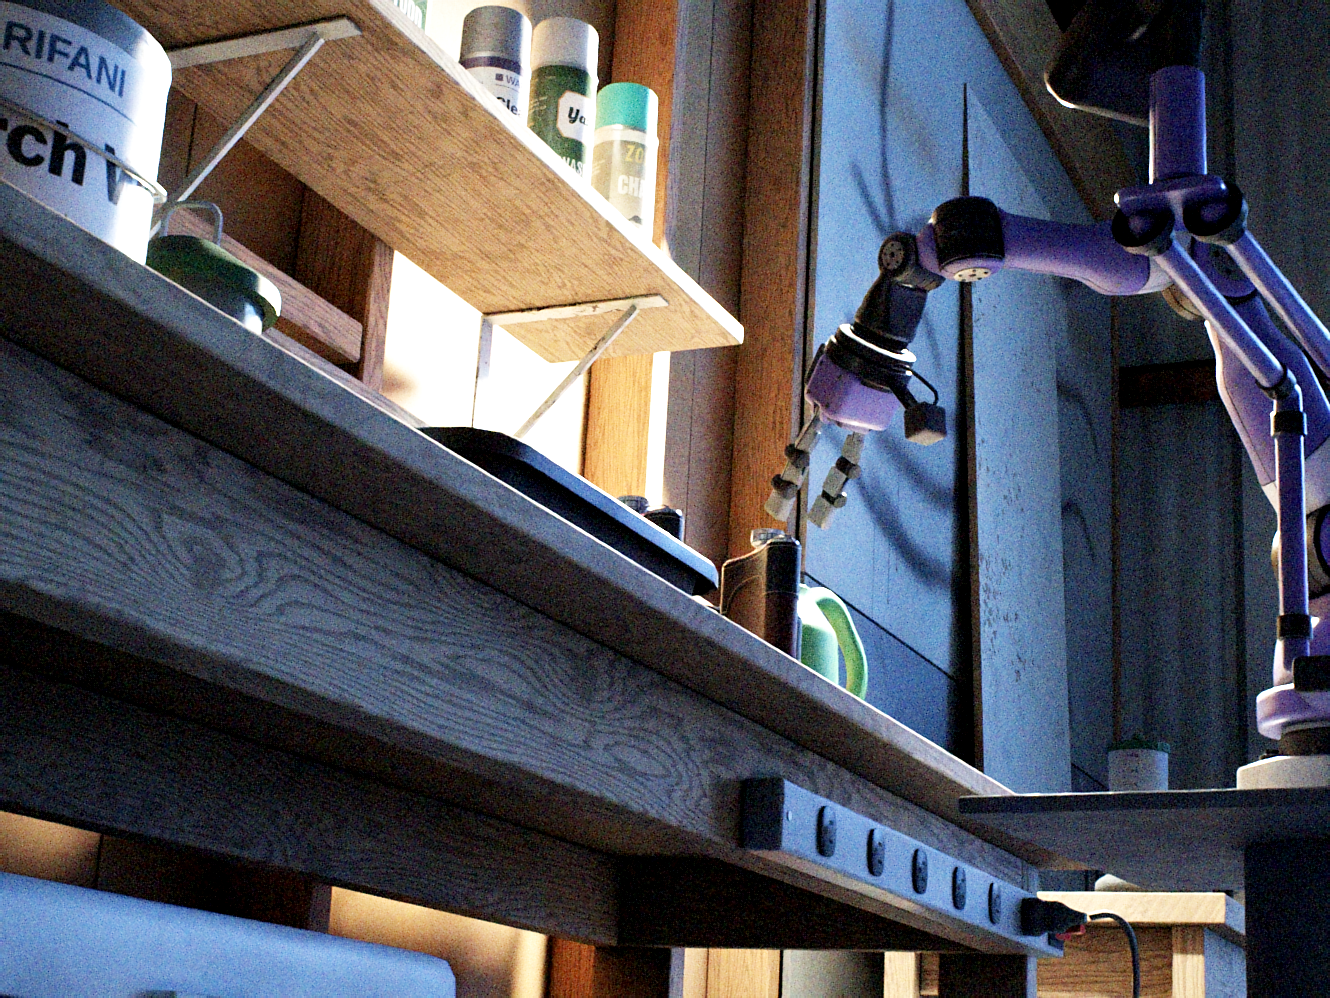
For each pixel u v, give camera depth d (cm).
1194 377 484.9
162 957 96.0
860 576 311.0
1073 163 446.0
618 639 123.0
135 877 173.0
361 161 180.7
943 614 347.4
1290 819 139.4
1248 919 151.1
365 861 176.7
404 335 217.5
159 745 153.1
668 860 219.3
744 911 214.3
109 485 84.2
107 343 79.8
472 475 97.7
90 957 91.5
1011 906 188.3
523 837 201.9
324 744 163.9
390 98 169.2
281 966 104.3
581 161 200.2
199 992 98.1
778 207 303.6
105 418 84.3
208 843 157.6
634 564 113.1
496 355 235.2
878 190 331.3
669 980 217.7
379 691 101.4
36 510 80.3
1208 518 493.6
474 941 222.1
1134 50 134.6
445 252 198.7
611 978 220.3
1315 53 514.7
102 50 97.2
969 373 364.7
